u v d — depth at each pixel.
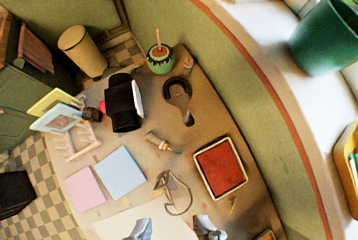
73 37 0.800
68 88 1.114
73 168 0.345
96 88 0.394
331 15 0.076
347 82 0.159
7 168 1.096
